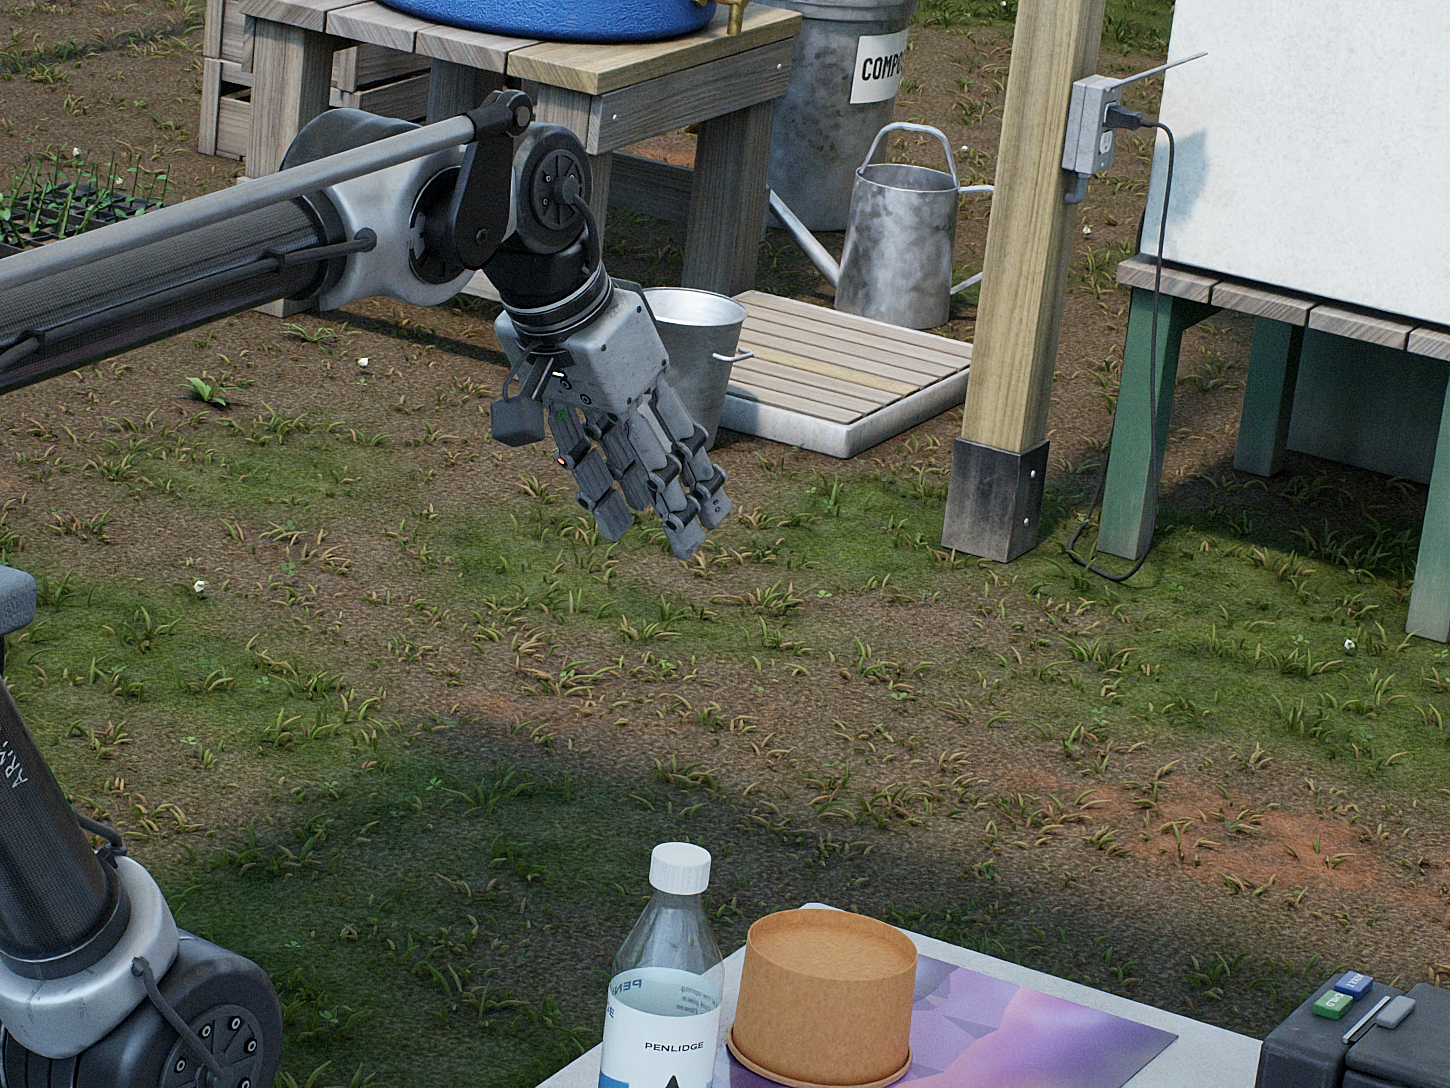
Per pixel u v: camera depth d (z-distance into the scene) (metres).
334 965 4.505
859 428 6.359
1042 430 5.991
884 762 5.222
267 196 2.220
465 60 6.425
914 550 5.992
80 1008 2.345
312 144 2.411
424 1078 4.279
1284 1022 2.541
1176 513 6.282
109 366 6.384
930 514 6.151
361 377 6.471
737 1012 2.692
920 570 5.914
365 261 2.359
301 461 6.063
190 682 5.219
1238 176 5.842
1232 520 6.280
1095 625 5.769
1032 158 5.817
